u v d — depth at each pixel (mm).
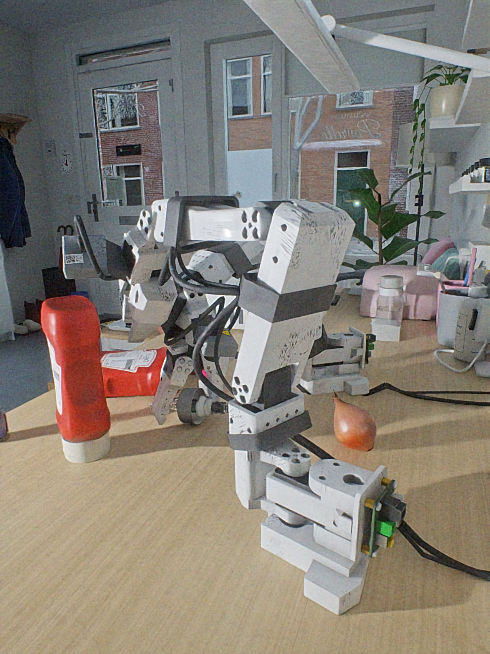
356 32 616
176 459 460
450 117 1599
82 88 3727
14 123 3692
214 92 3425
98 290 4230
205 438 500
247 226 277
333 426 521
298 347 315
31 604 291
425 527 356
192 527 362
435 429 509
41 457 467
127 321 505
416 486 408
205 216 308
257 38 3204
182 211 328
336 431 464
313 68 693
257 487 343
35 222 4044
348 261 3296
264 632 270
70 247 379
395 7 2760
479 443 477
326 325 947
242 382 313
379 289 915
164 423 536
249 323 295
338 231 270
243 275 280
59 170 4031
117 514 379
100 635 270
